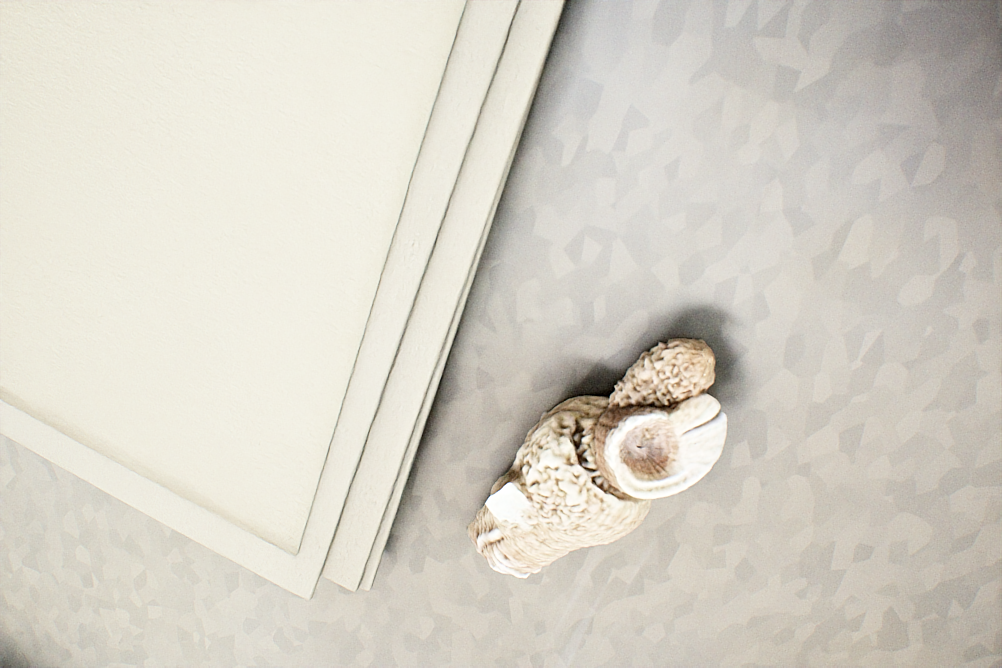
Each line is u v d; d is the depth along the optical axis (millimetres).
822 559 150
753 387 142
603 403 141
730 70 125
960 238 125
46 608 212
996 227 123
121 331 155
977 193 122
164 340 153
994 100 117
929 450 138
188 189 140
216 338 150
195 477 163
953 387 133
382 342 142
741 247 134
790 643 158
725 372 142
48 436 171
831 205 128
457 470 163
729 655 163
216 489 163
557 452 135
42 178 147
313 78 127
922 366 133
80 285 153
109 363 158
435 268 137
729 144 129
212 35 129
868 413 138
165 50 132
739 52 123
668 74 127
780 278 134
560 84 132
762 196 130
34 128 144
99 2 132
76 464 172
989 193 121
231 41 128
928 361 132
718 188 131
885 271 129
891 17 116
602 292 142
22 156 147
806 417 141
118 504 191
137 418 162
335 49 125
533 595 169
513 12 118
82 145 142
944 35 115
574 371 149
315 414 150
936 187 123
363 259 136
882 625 152
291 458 155
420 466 165
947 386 133
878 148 123
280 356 147
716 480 150
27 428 172
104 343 157
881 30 117
